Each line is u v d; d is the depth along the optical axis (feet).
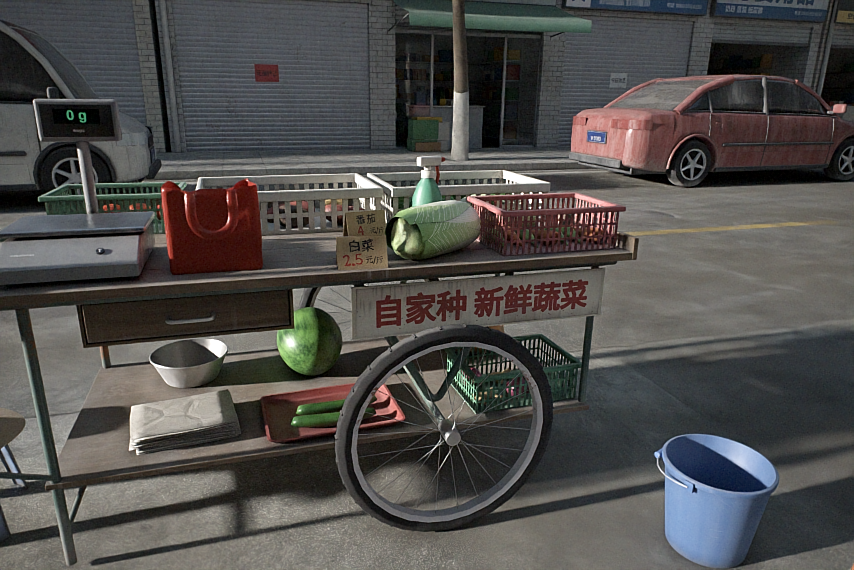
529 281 5.379
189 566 5.008
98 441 5.289
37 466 6.322
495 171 7.578
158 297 4.527
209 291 4.617
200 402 5.644
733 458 5.416
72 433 5.408
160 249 5.280
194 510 5.681
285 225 5.968
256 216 4.583
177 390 6.214
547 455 6.616
